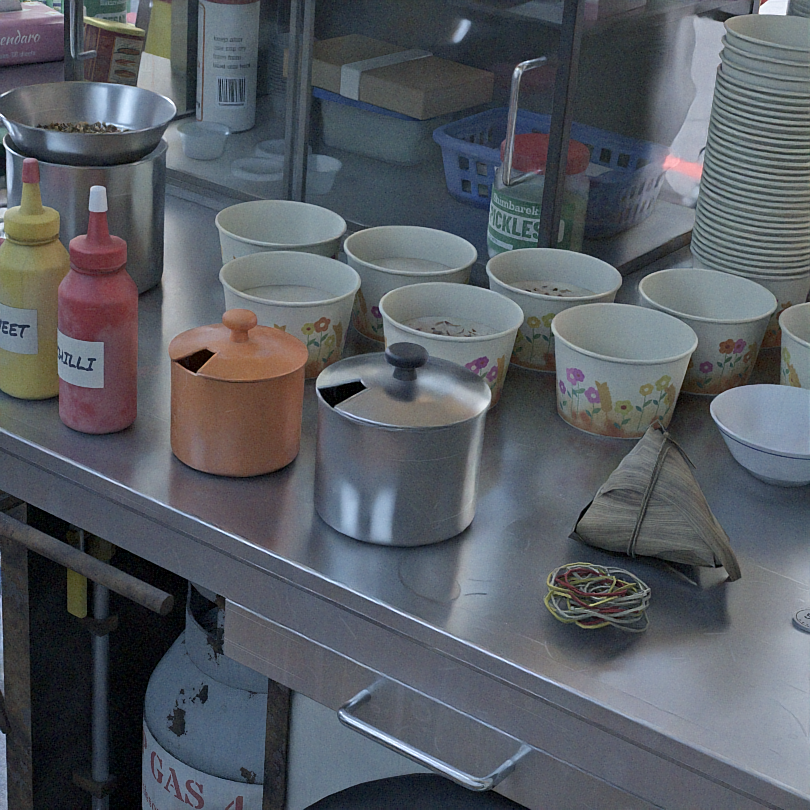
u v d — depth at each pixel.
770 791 1.061
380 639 1.216
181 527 1.302
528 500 1.384
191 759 1.627
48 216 1.426
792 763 1.101
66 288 1.383
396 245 1.699
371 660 1.228
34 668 1.694
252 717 1.611
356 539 1.310
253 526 1.316
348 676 1.254
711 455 1.478
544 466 1.438
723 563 1.259
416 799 1.286
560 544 1.326
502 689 1.164
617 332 1.562
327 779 1.453
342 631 1.236
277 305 1.506
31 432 1.425
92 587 1.687
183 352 1.367
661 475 1.285
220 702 1.619
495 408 1.529
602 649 1.202
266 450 1.373
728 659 1.202
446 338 1.463
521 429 1.496
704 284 1.651
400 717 1.236
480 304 1.569
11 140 1.684
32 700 1.707
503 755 1.189
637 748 1.112
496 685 1.166
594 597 1.221
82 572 1.353
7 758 1.711
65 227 1.631
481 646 1.168
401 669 1.213
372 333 1.636
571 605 1.226
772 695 1.167
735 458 1.439
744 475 1.450
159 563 1.329
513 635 1.209
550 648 1.198
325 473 1.305
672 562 1.314
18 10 2.390
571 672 1.174
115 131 1.712
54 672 1.720
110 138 1.597
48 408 1.466
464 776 1.169
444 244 1.690
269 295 1.597
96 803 1.791
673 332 1.537
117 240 1.389
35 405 1.469
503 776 1.176
